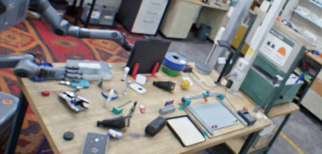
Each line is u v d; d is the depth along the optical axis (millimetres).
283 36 2485
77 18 3663
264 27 2348
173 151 1583
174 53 2361
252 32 2673
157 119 1649
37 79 1561
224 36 2729
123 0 4462
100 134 1426
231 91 2533
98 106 1618
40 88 1537
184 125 1797
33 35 3213
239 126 2087
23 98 1664
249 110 2393
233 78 2472
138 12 4238
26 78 1553
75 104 1539
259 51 2626
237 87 2538
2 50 2779
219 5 5329
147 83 2041
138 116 1698
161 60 2180
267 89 2600
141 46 1959
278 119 4199
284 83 2468
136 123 1639
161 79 2175
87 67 1793
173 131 1701
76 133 1391
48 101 1484
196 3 4795
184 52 4718
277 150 3480
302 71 4906
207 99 2121
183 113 1929
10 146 1773
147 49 2014
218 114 2083
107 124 1491
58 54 3124
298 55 2396
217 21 5614
